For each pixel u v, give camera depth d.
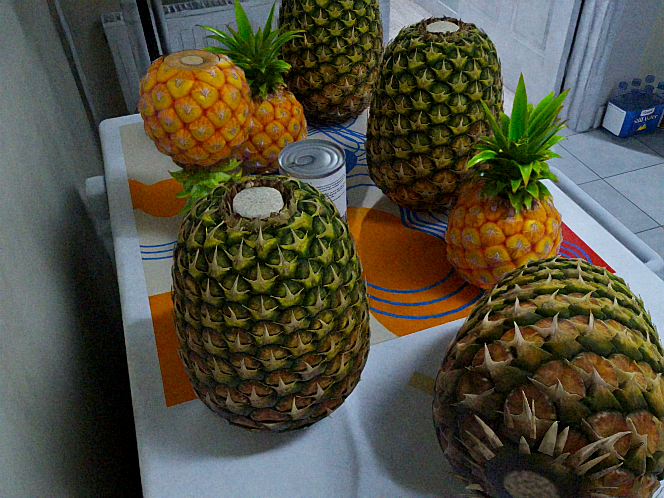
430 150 0.652
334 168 0.647
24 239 0.724
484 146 0.575
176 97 0.585
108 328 1.163
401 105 0.638
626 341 0.393
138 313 0.644
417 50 0.621
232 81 0.607
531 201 0.575
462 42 0.621
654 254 0.718
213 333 0.422
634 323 0.422
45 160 0.981
